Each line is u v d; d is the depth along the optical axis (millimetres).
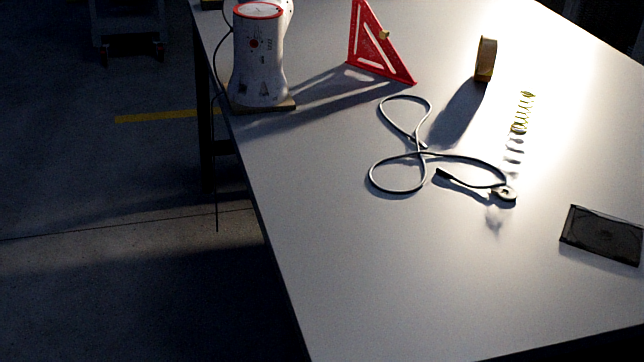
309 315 948
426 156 1355
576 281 1044
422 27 2033
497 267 1064
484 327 946
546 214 1201
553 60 1865
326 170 1286
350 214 1166
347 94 1587
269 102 1474
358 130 1434
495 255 1090
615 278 1055
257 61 1425
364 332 925
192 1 2122
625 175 1338
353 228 1131
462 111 1545
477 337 928
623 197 1266
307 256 1061
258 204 1176
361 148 1368
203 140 2412
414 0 2268
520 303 993
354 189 1235
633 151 1429
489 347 913
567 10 2849
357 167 1303
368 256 1069
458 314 966
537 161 1365
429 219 1167
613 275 1062
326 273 1028
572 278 1050
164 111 3117
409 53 1839
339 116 1485
